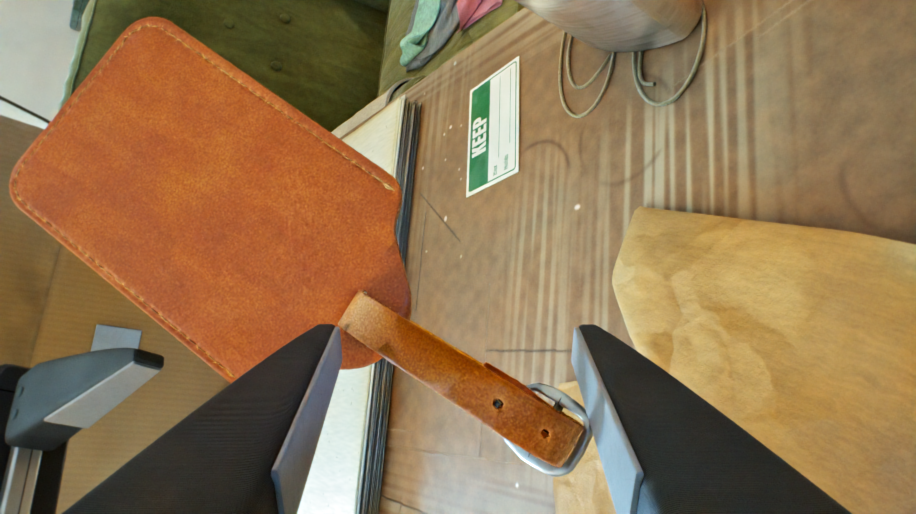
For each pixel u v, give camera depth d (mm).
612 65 379
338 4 1537
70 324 765
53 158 177
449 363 135
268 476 97
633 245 321
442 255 494
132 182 173
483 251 450
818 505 88
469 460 411
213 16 1370
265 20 1427
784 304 243
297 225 165
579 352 140
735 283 263
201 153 172
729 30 316
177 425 108
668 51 347
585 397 134
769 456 99
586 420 138
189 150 173
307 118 171
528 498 359
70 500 737
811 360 229
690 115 324
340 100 1481
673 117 333
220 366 161
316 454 553
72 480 742
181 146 173
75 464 746
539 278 393
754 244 264
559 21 360
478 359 427
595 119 383
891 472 206
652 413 110
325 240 164
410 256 537
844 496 207
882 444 210
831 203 256
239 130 172
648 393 117
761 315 248
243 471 95
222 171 170
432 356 137
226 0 1393
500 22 1048
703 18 329
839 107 262
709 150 310
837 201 254
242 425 107
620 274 325
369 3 1571
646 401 114
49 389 230
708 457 98
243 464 97
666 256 297
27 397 238
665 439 103
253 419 109
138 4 1304
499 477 383
